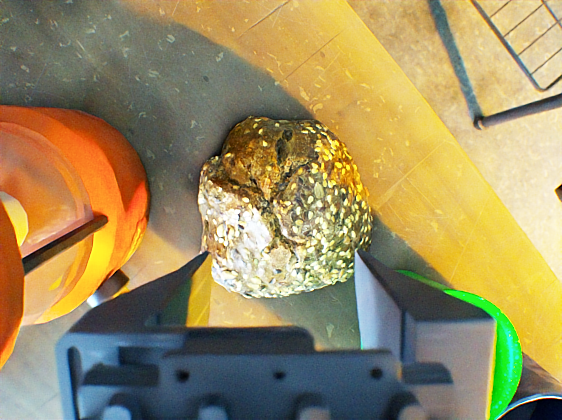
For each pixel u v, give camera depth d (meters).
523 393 0.299
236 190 0.322
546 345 0.373
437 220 0.357
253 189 0.320
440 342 0.128
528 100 1.108
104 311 0.136
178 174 0.351
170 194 0.353
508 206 1.147
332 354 0.110
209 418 0.106
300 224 0.314
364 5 1.074
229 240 0.329
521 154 1.128
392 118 0.346
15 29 0.334
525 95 1.107
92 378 0.115
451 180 0.353
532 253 0.362
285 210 0.309
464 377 0.129
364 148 0.349
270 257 0.324
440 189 0.354
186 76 0.340
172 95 0.342
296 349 0.116
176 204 0.354
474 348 0.128
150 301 0.144
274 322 0.369
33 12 0.332
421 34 1.085
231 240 0.328
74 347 0.125
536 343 0.373
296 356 0.110
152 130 0.346
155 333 0.122
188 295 0.166
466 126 1.117
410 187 0.353
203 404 0.109
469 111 1.112
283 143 0.324
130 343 0.122
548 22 1.080
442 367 0.119
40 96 0.342
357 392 0.111
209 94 0.342
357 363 0.110
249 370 0.110
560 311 0.369
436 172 0.352
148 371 0.118
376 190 0.354
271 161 0.315
